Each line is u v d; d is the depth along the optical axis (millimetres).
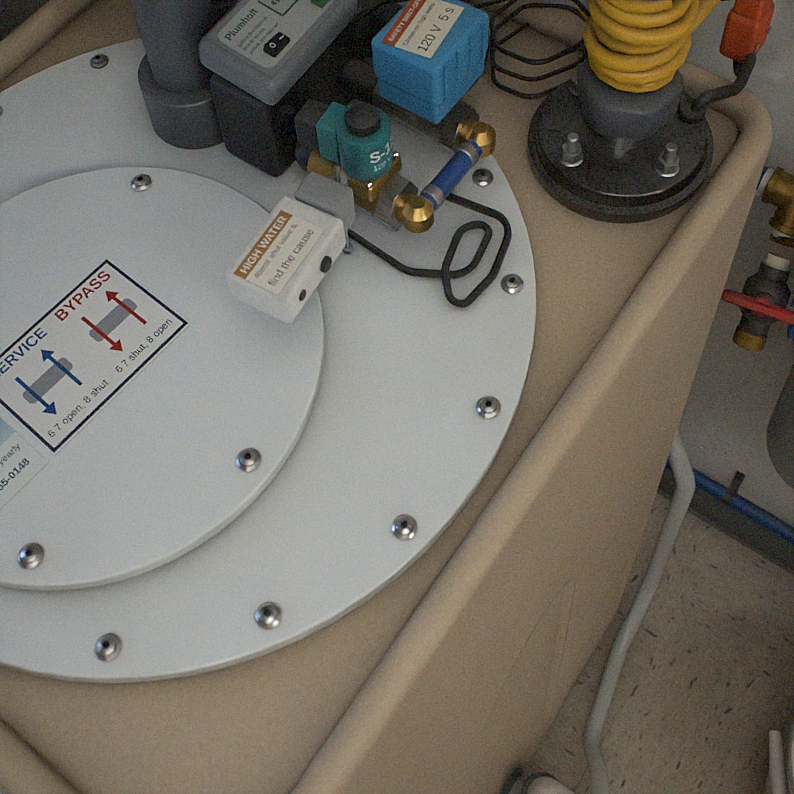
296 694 617
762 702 1547
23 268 768
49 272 764
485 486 679
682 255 741
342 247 700
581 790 1501
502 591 710
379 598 644
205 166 827
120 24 943
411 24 727
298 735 605
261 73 726
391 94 754
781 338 1299
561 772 1516
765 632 1601
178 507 657
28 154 847
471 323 731
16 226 790
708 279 848
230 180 817
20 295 755
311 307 731
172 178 804
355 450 685
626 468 952
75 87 885
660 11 674
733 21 831
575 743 1535
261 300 668
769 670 1571
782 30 998
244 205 785
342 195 693
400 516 655
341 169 738
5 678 634
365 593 633
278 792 589
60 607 642
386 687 595
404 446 684
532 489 657
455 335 726
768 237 1195
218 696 620
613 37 695
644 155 784
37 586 638
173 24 753
